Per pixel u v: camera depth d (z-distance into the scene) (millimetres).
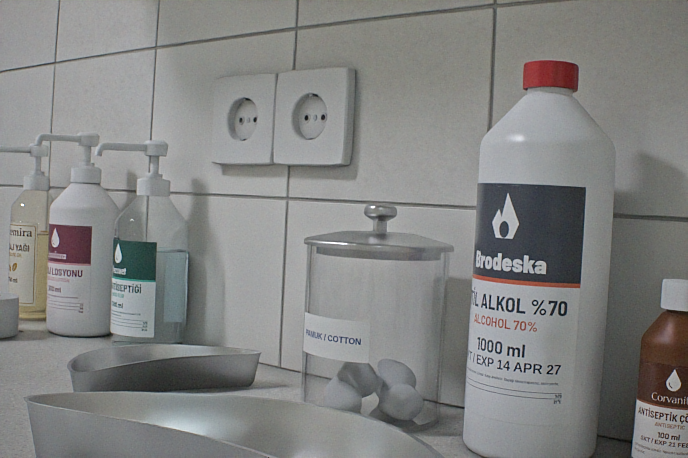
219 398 471
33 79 1038
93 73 952
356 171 706
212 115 820
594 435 511
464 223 640
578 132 490
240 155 778
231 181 802
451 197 647
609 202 503
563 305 488
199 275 830
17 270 931
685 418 458
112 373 594
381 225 592
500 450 499
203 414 469
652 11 546
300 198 748
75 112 974
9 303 818
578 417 496
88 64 959
